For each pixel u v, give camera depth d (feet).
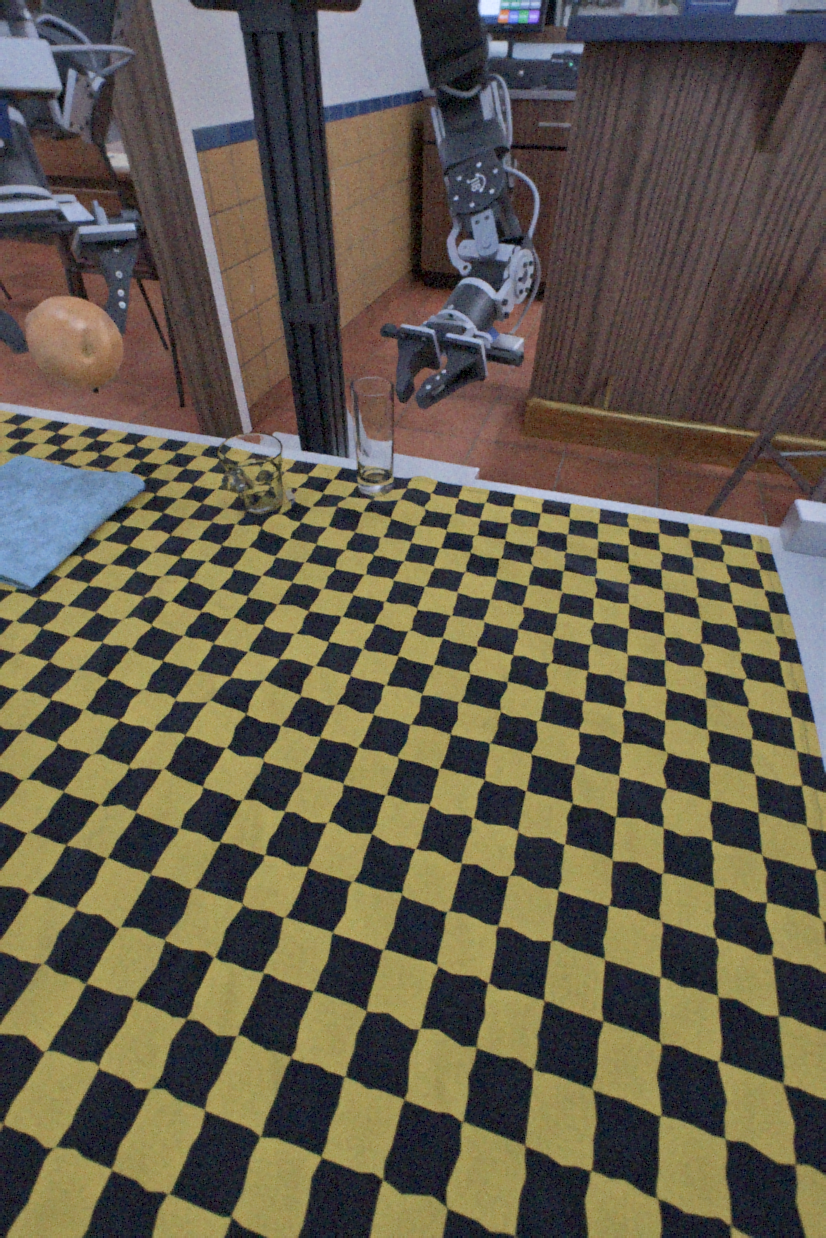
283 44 1.970
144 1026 0.920
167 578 1.671
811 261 5.198
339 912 1.042
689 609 1.605
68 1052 0.896
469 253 2.071
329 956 0.992
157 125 4.960
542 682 1.419
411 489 1.997
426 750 1.281
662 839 1.140
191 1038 0.909
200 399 6.779
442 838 1.140
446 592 1.651
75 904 1.044
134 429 2.343
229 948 1.000
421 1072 0.880
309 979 0.967
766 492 6.284
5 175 1.348
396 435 7.162
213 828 1.152
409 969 0.978
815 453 5.269
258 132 2.143
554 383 6.631
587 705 1.370
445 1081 0.873
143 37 4.567
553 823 1.162
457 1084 0.870
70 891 1.055
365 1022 0.925
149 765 1.230
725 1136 0.830
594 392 6.560
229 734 1.299
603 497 6.201
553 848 1.126
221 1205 0.779
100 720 1.334
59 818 1.166
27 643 1.504
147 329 9.767
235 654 1.480
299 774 1.238
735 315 5.650
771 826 1.160
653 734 1.314
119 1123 0.837
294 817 1.169
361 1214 0.773
